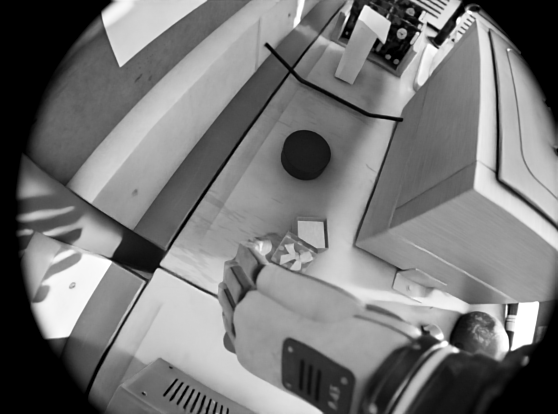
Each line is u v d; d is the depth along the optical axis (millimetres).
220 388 292
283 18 440
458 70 292
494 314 403
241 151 404
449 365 82
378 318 111
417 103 406
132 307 305
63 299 235
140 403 173
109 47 191
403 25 465
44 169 188
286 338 121
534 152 196
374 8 461
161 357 289
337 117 468
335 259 377
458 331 361
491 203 175
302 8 503
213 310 321
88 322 278
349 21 508
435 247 271
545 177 189
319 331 115
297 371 117
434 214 221
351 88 502
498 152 192
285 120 441
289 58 489
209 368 297
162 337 297
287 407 299
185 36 280
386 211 317
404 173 323
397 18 458
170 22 242
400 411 78
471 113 219
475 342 330
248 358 142
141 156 269
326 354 108
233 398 291
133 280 307
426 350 91
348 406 100
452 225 222
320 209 399
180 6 240
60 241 222
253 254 161
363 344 103
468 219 204
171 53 275
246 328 138
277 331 125
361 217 409
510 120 202
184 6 246
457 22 547
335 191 415
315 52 518
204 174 373
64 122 187
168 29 248
